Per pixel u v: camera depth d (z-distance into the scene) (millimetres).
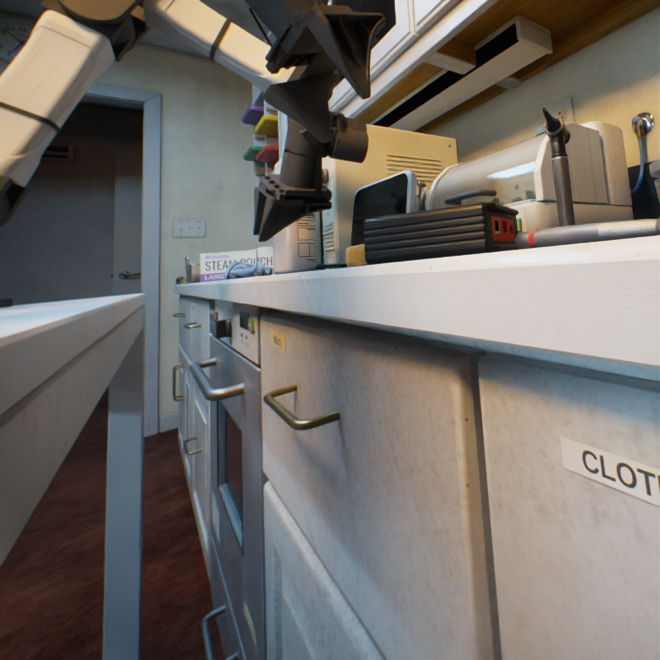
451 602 211
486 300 169
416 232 365
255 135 2203
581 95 902
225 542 773
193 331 1313
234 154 2737
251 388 604
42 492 108
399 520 254
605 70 856
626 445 136
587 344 131
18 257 2844
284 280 413
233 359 727
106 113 3279
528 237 293
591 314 130
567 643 154
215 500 881
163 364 2326
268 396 393
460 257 192
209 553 950
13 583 1168
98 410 2801
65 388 132
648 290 115
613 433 140
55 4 441
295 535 434
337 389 338
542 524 164
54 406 119
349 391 318
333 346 346
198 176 2578
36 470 103
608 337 125
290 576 437
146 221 2357
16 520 90
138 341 555
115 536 513
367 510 290
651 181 755
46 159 2994
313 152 613
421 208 668
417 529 238
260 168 2197
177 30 527
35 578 1180
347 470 319
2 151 404
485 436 192
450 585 212
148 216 2367
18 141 413
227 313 784
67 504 1581
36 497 103
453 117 1259
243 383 652
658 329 113
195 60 2663
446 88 1027
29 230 2898
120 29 478
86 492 1662
